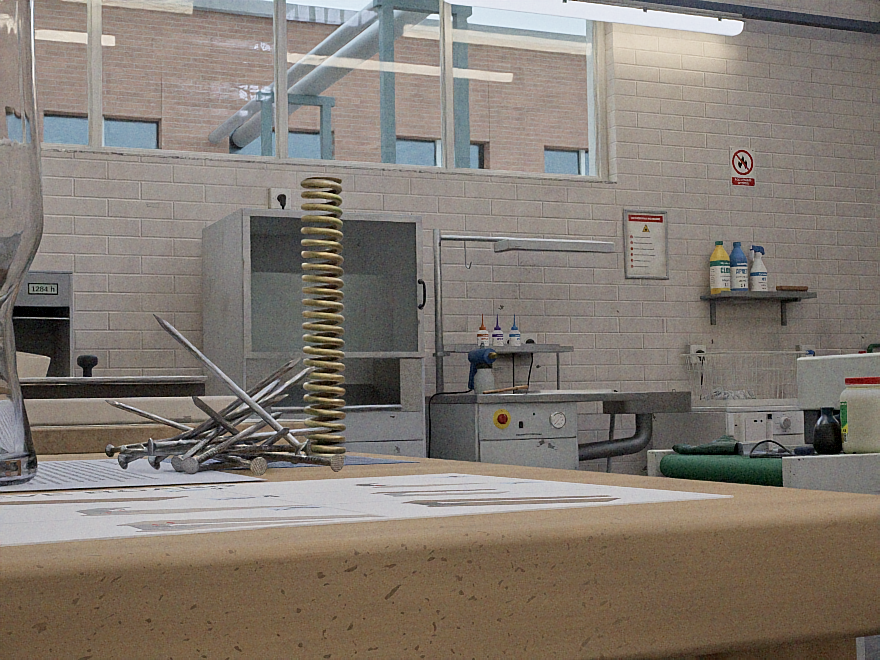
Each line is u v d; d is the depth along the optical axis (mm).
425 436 4867
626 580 347
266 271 5265
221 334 4883
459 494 459
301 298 4996
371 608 318
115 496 483
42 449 1010
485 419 4970
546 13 5812
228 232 4792
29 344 4796
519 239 5468
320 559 314
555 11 5809
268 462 695
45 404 1047
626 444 5465
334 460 637
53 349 4829
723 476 3699
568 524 347
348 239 5414
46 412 1047
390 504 420
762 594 365
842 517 378
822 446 3708
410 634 322
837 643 404
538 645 336
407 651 321
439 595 326
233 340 4721
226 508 416
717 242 6187
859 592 378
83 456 913
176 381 1146
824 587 373
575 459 5114
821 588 373
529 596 336
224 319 4842
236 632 305
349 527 351
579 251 5587
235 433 675
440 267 5435
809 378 4252
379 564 320
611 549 346
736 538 362
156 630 297
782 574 368
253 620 306
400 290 5073
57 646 288
